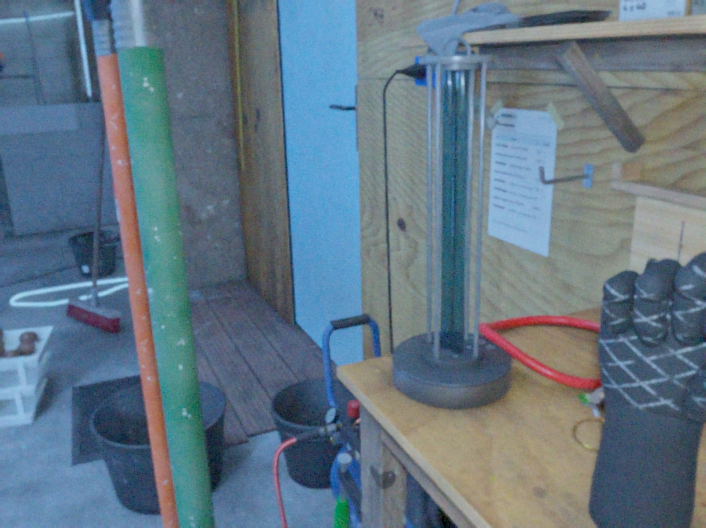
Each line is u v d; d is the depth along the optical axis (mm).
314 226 2729
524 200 1372
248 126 3337
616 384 537
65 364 2845
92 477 2052
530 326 1021
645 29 772
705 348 491
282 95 2839
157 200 887
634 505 544
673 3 819
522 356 827
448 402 784
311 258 2826
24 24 6926
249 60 3143
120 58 836
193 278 3735
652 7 849
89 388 2613
